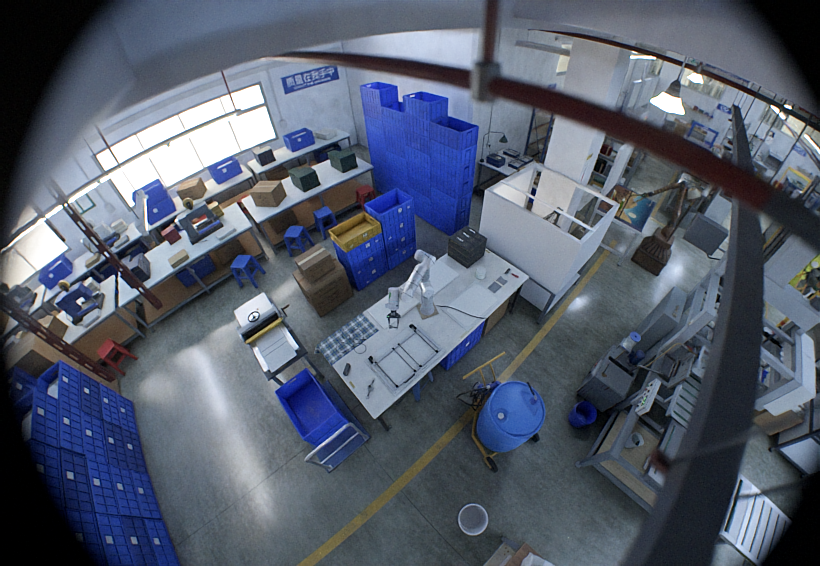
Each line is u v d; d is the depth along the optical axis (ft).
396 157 16.199
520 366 11.434
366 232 12.227
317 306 12.539
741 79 20.295
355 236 11.908
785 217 0.773
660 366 8.413
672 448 6.265
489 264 11.652
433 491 8.573
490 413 7.469
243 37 2.173
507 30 12.701
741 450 1.249
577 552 7.042
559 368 11.305
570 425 9.791
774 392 5.822
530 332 12.461
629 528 7.276
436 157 13.713
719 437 1.330
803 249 5.231
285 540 7.394
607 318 12.814
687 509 1.111
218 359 11.618
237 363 11.527
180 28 1.740
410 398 10.680
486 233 12.142
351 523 7.888
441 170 14.027
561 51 11.385
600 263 15.186
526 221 10.096
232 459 8.957
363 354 9.129
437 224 16.944
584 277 14.518
